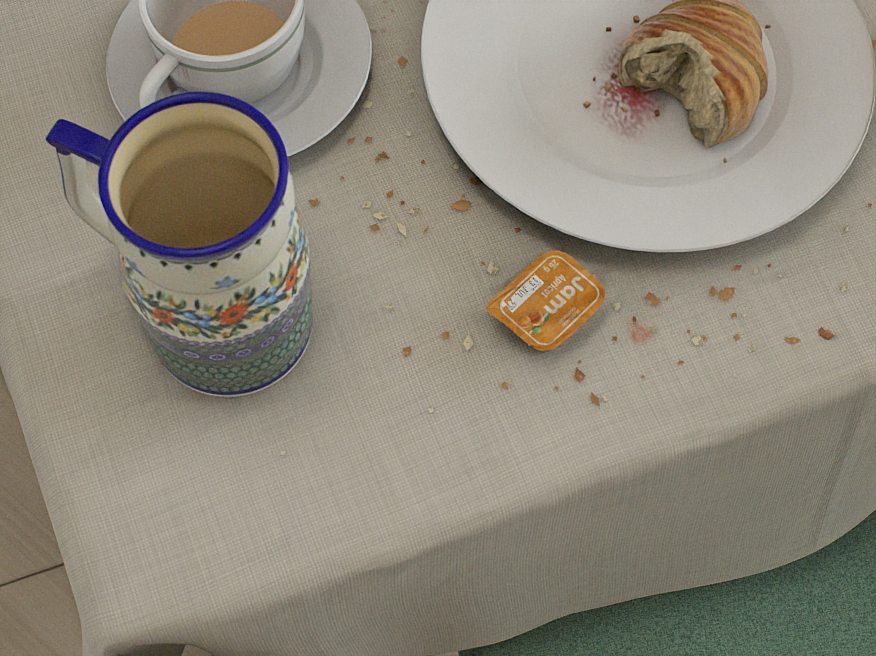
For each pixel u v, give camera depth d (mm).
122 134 687
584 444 789
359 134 865
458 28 873
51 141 707
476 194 849
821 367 806
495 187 825
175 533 770
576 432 792
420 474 782
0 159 858
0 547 1546
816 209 846
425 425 793
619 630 1018
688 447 795
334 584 772
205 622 761
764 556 970
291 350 783
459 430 792
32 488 1572
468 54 868
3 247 835
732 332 815
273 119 858
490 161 835
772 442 826
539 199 826
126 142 692
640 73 847
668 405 798
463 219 843
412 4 901
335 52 872
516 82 869
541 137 852
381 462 785
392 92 876
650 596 1030
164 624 754
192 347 738
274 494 778
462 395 800
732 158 850
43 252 835
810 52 872
